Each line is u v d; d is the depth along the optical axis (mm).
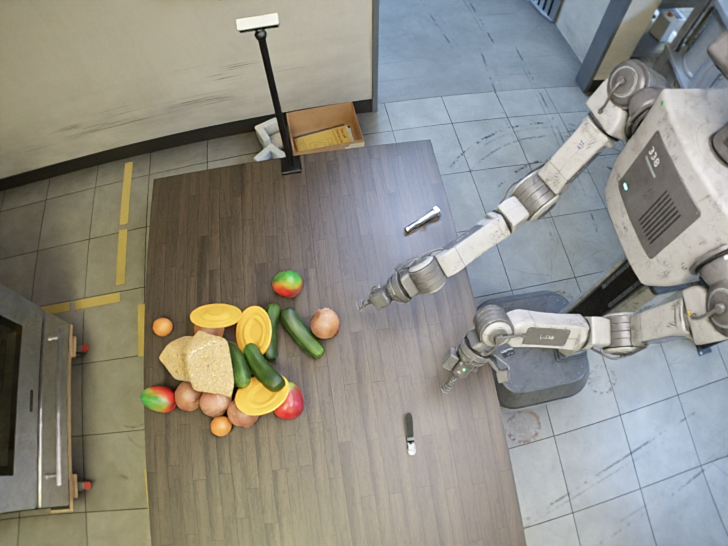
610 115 786
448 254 956
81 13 1521
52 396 1515
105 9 1536
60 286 2028
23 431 1304
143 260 2077
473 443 1026
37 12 1465
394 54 2622
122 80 1875
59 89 1812
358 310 1169
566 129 2372
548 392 1564
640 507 1571
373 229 1265
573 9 2527
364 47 2014
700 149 594
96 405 1790
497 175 2240
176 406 1070
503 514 953
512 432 1731
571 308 1451
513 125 2380
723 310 571
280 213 1292
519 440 1716
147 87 1952
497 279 2007
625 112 771
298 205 1302
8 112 1837
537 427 1735
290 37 1886
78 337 1919
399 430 1044
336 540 940
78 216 2194
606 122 795
